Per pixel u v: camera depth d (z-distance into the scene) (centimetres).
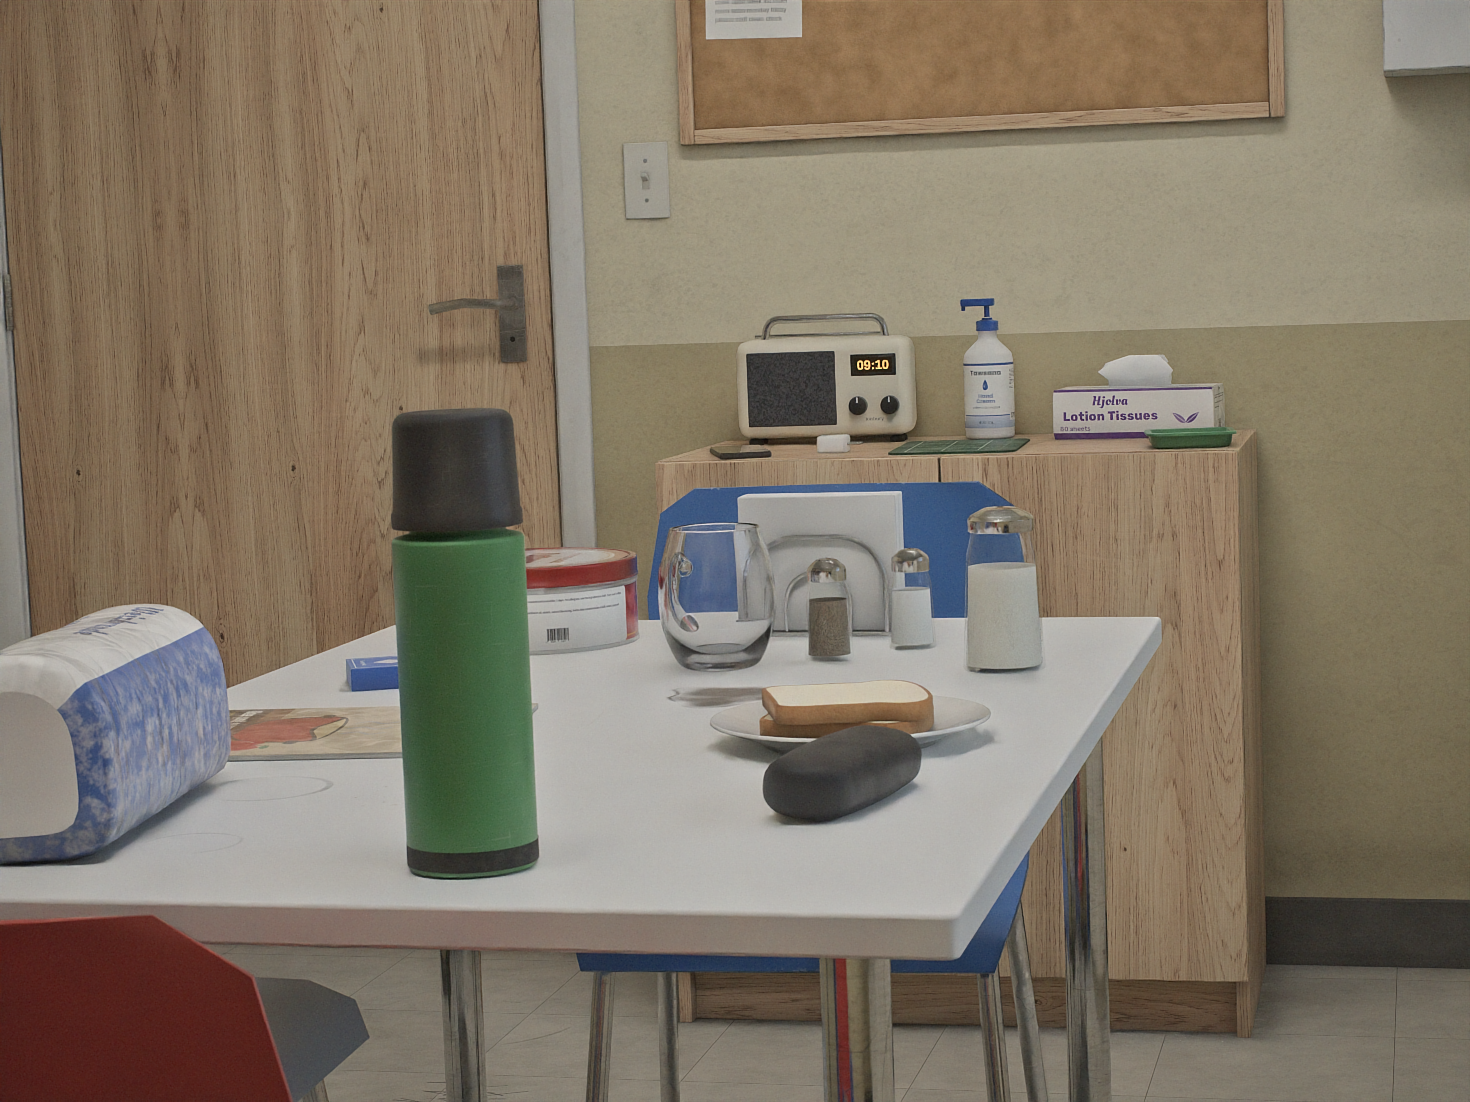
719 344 433.7
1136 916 384.6
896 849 165.1
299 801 187.3
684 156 431.9
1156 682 380.6
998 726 206.5
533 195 438.3
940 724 203.2
